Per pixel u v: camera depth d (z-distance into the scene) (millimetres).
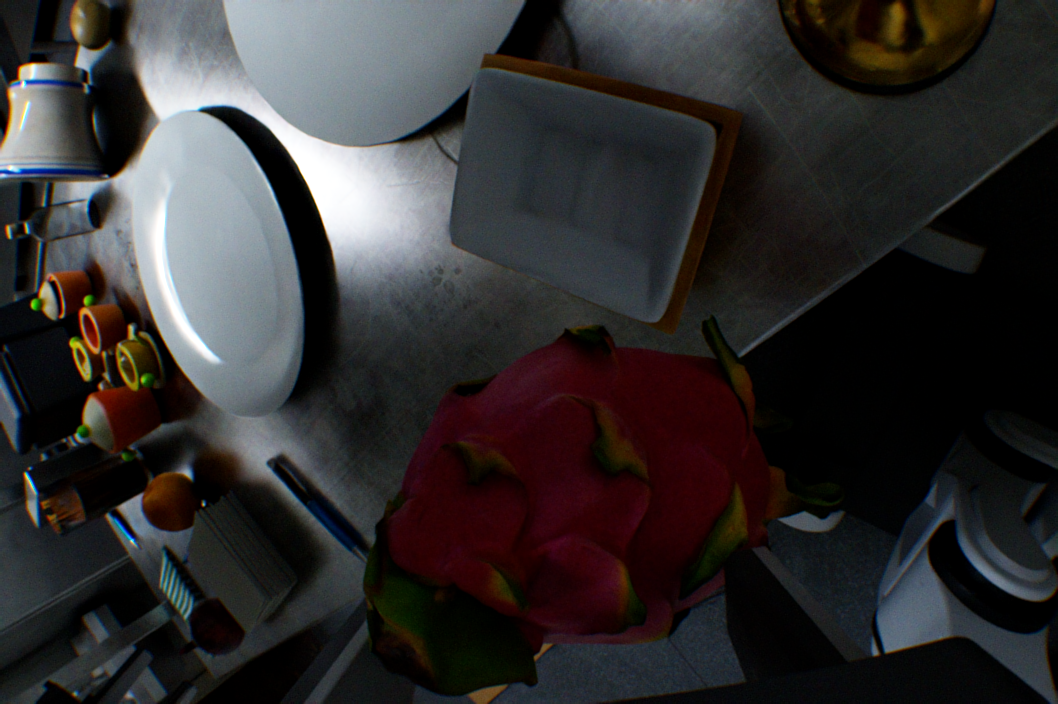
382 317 404
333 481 500
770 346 1170
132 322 628
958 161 211
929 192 221
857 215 239
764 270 268
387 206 371
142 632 863
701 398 131
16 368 683
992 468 691
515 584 95
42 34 2443
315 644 2693
